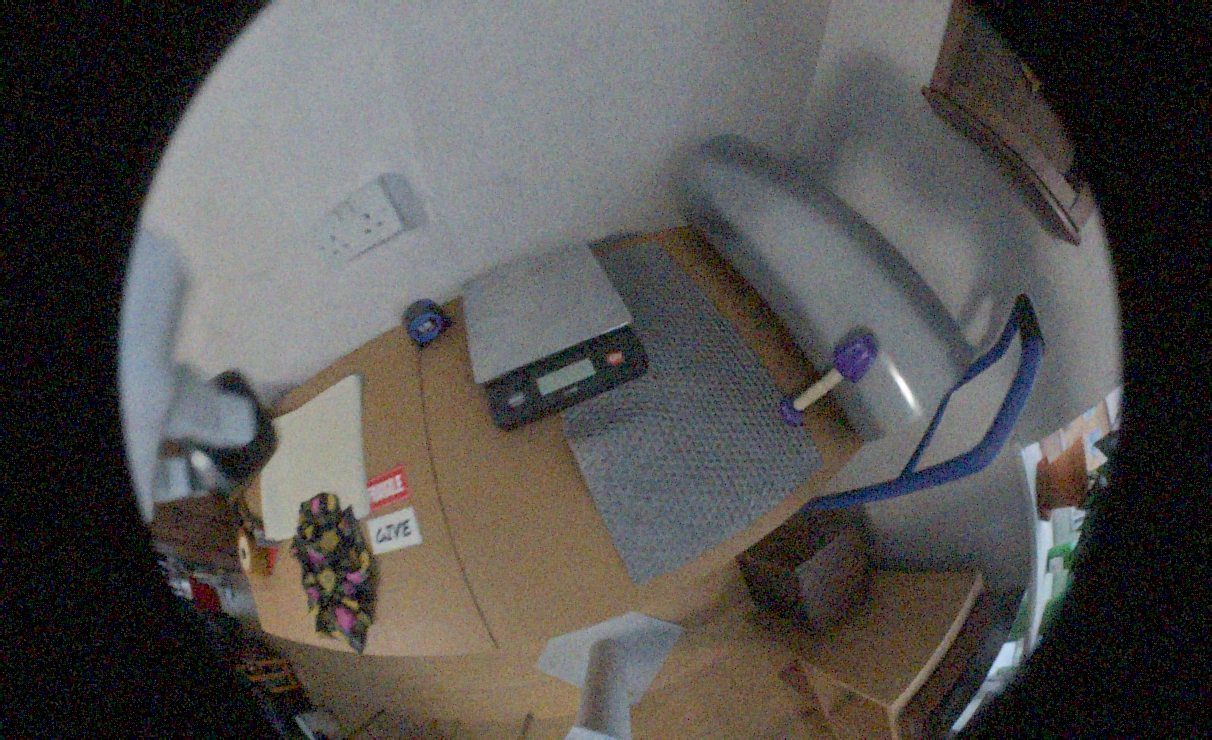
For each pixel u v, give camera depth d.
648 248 0.510
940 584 0.223
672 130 0.380
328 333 0.359
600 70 0.255
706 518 0.290
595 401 0.362
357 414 0.334
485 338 0.352
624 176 0.434
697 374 0.382
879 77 0.182
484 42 0.164
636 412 0.355
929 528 0.359
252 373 0.259
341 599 0.166
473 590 0.237
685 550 0.272
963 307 0.253
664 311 0.435
